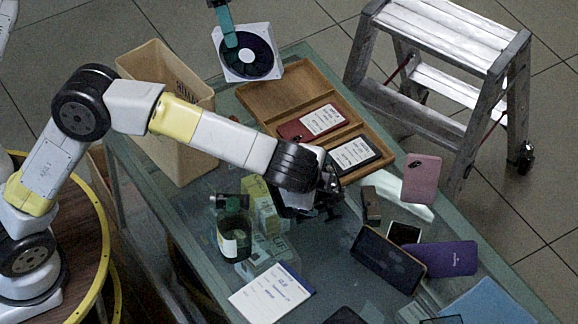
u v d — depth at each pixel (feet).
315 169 5.787
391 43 12.867
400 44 10.516
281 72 7.031
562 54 12.781
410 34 9.391
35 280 6.648
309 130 7.730
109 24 13.020
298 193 5.561
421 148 11.793
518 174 11.568
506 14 13.230
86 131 5.645
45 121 11.978
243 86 7.980
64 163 5.877
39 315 6.933
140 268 8.638
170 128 5.530
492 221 11.155
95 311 7.513
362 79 10.059
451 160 11.687
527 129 11.213
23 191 6.103
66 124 5.655
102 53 12.693
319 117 7.810
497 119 10.799
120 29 12.966
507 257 10.862
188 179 7.398
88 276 7.133
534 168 11.626
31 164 5.954
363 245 6.989
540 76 12.540
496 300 6.833
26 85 12.336
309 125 7.757
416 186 7.208
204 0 13.325
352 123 7.821
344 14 13.193
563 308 10.473
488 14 13.225
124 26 13.001
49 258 6.623
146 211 8.782
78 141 5.756
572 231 11.082
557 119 12.100
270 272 6.940
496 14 13.227
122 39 12.853
